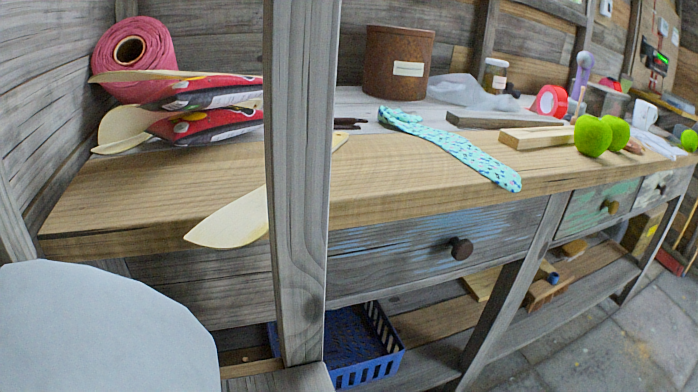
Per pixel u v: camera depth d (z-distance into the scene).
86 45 0.456
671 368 0.897
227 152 0.425
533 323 0.952
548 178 0.447
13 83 0.243
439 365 0.825
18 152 0.262
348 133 0.519
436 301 1.039
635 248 1.546
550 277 1.011
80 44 0.429
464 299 1.050
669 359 0.945
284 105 0.166
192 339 0.155
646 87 1.367
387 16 0.849
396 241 0.434
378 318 0.881
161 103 0.362
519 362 1.070
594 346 1.100
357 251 0.418
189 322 0.160
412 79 0.726
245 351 0.825
